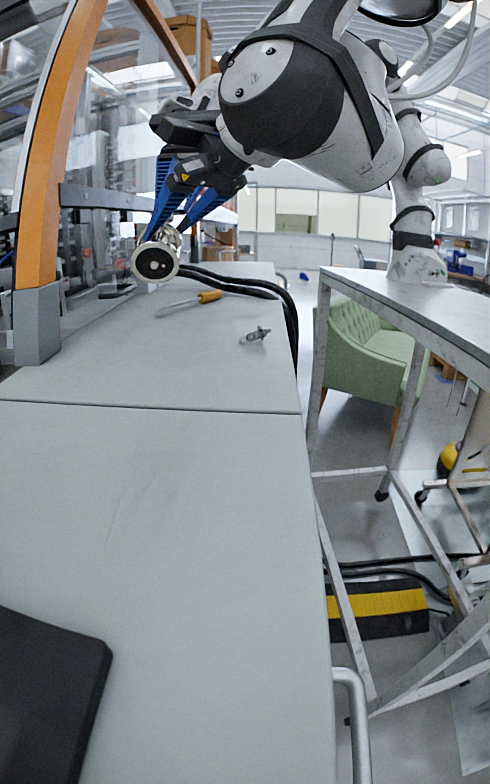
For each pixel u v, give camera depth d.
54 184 0.400
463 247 3.830
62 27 0.310
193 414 0.319
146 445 0.274
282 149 0.195
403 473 1.751
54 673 0.099
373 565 1.240
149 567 0.170
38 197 0.387
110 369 0.415
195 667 0.120
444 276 0.849
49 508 0.204
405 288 0.739
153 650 0.126
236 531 0.196
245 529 0.198
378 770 0.503
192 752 0.083
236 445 0.275
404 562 1.232
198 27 1.331
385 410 2.381
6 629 0.112
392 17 0.171
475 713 0.579
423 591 1.086
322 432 2.143
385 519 1.465
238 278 0.864
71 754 0.067
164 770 0.074
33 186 0.384
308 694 0.107
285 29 0.131
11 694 0.083
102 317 0.656
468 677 0.563
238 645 0.131
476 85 4.663
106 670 0.110
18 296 0.414
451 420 2.234
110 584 0.158
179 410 0.333
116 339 0.523
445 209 4.433
